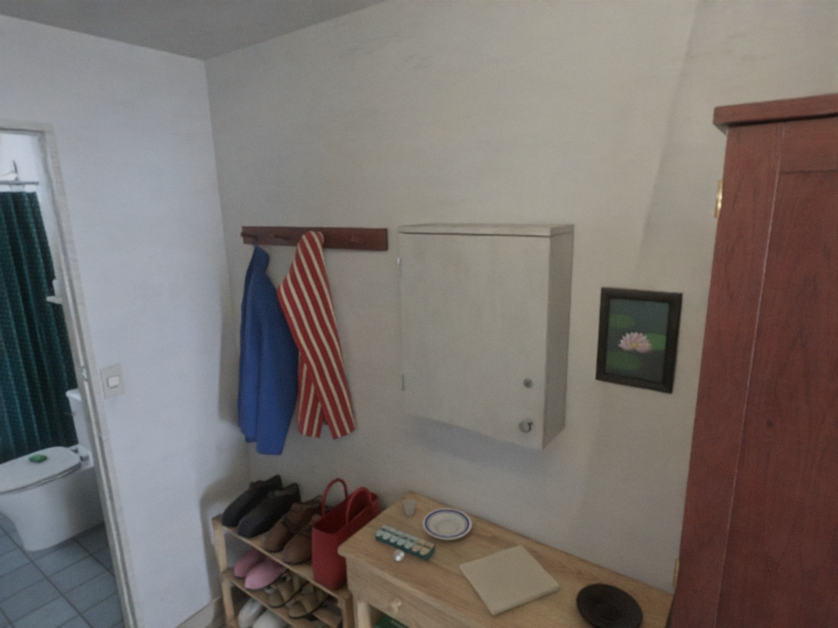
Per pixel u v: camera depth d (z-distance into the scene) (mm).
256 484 2067
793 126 600
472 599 1212
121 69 1655
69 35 1528
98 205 1647
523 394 1189
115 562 1926
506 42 1194
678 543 1194
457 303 1247
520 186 1246
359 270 1627
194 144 1886
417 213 1446
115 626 2181
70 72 1541
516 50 1184
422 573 1300
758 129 620
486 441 1466
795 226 624
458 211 1365
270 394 1887
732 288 670
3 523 2920
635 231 1110
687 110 1006
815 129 589
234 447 2193
